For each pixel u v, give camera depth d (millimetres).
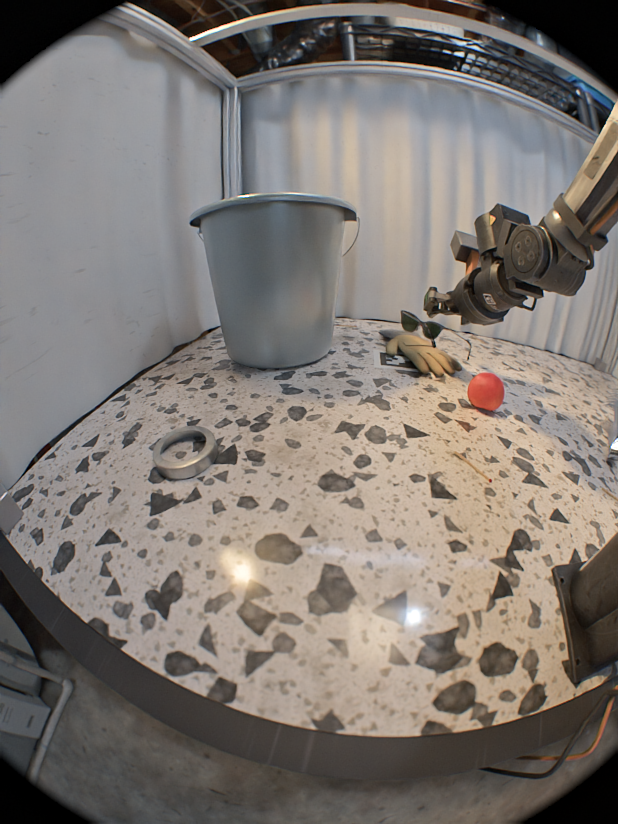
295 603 147
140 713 356
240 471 249
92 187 226
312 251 333
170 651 112
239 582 158
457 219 529
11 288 177
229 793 195
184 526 194
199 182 481
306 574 164
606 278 415
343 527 196
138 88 168
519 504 194
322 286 378
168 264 493
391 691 95
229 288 362
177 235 474
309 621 136
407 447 272
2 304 170
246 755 64
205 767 258
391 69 253
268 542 186
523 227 149
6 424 202
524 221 180
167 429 307
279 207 278
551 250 131
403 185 509
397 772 51
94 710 303
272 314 375
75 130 131
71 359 304
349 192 560
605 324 494
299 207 284
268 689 100
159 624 126
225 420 321
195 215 293
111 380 399
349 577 161
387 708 86
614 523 143
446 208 514
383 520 199
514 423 302
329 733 78
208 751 306
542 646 89
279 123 458
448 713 75
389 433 293
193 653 114
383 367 447
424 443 276
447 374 429
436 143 408
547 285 160
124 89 147
